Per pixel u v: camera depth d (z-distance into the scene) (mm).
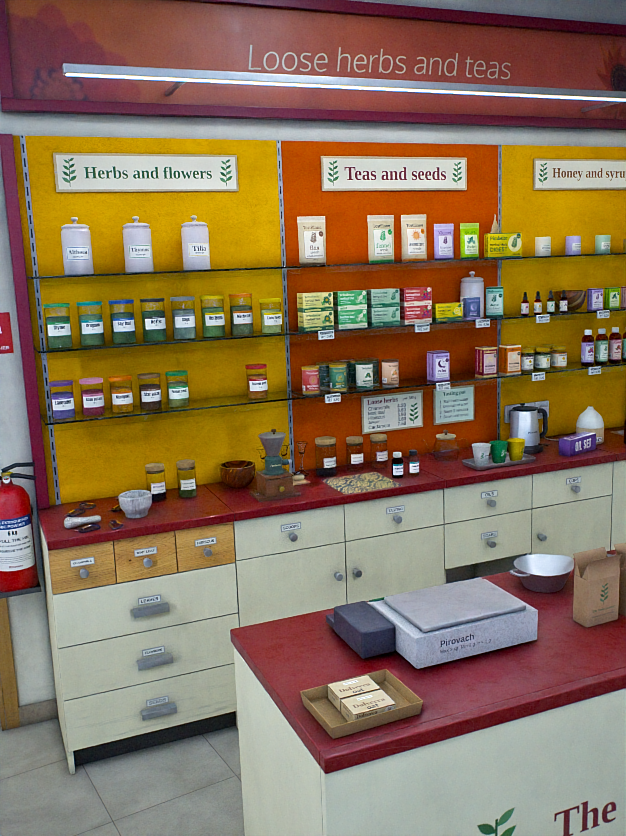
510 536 3597
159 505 3193
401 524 3375
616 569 2003
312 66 3367
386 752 1562
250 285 3411
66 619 2910
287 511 3148
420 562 3440
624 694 1783
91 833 2710
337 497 3221
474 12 3570
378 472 3560
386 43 3472
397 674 1803
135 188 3168
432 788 1624
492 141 3762
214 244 3327
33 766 3085
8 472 3078
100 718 3017
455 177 3684
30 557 3129
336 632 1982
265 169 3357
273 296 3457
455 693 1717
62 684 2942
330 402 3399
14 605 3278
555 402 4105
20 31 2943
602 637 1939
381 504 3324
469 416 3915
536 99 3791
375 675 1757
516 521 3597
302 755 1628
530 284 3936
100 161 3104
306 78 2978
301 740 1625
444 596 1966
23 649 3319
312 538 3230
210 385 3415
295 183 3415
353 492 3268
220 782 2950
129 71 2746
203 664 3139
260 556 3165
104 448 3290
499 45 3675
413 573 3436
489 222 3796
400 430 3793
